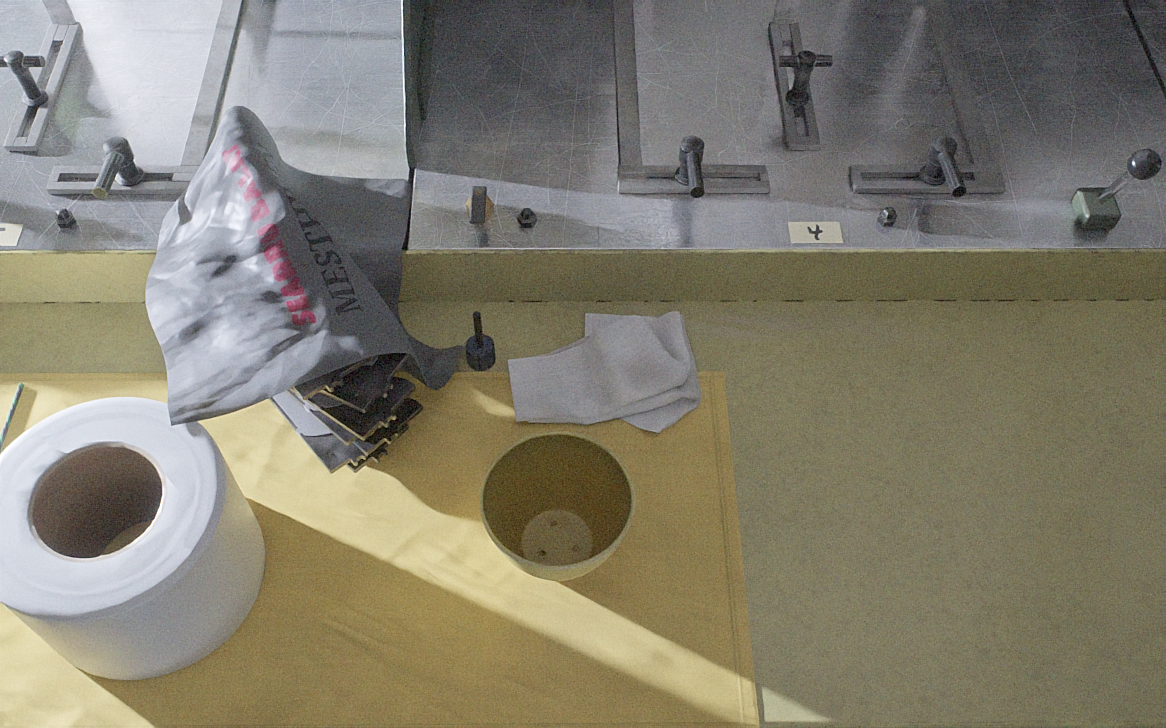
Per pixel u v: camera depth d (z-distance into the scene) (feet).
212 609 2.279
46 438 2.278
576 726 2.308
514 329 2.875
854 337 2.867
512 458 2.432
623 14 3.233
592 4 3.290
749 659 2.390
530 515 2.548
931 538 2.553
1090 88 3.101
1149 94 3.089
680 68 3.137
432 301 2.923
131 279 2.837
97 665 2.280
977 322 2.896
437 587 2.477
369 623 2.430
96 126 2.996
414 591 2.471
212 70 3.091
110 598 2.088
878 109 3.050
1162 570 2.513
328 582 2.482
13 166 2.913
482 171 2.913
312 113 3.029
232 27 3.191
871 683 2.365
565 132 2.994
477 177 2.901
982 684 2.365
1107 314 2.913
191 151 2.918
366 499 2.597
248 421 2.713
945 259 2.794
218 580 2.247
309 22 3.238
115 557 2.131
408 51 2.818
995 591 2.482
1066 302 2.934
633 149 2.931
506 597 2.465
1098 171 2.925
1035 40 3.212
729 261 2.794
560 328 2.877
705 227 2.810
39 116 2.986
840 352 2.841
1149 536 2.559
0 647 2.395
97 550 2.482
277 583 2.480
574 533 2.536
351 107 3.043
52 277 2.828
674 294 2.905
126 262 2.780
